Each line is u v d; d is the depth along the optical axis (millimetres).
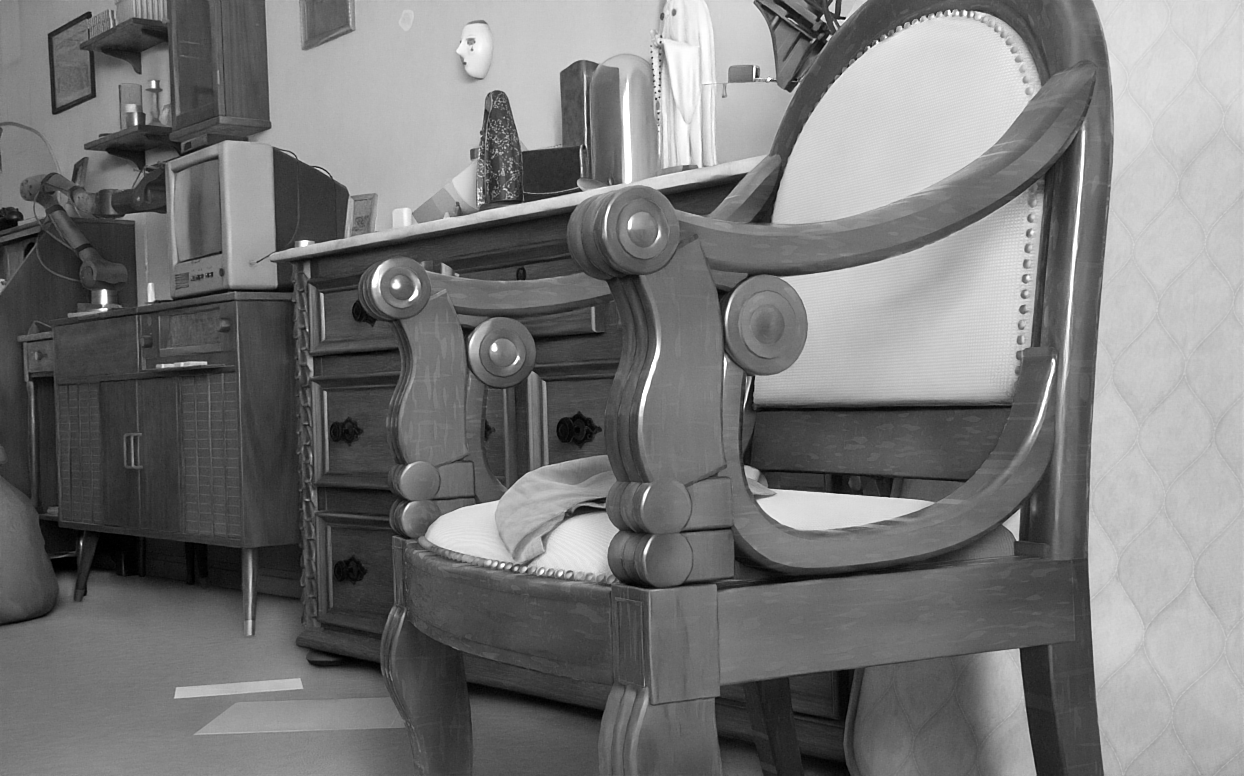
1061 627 1285
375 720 2571
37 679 3120
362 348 2942
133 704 2812
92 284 4340
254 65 4314
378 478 2936
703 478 1123
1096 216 1298
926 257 1430
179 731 2560
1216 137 1726
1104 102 1313
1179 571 1592
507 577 1252
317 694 2840
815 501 1343
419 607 1447
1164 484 1636
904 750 1743
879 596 1200
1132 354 1712
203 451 3697
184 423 3774
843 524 1271
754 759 2230
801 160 1654
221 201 3637
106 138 4801
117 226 5031
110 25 4821
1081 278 1291
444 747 1585
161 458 3865
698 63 2814
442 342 1588
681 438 1114
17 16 5829
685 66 2814
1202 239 1700
